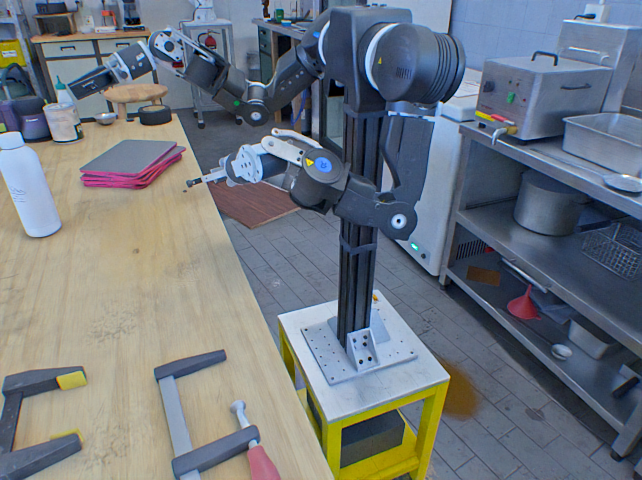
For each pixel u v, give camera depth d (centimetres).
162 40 80.6
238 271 82.2
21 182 85.0
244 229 254.6
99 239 92.0
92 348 65.0
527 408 149.4
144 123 161.7
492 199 189.2
